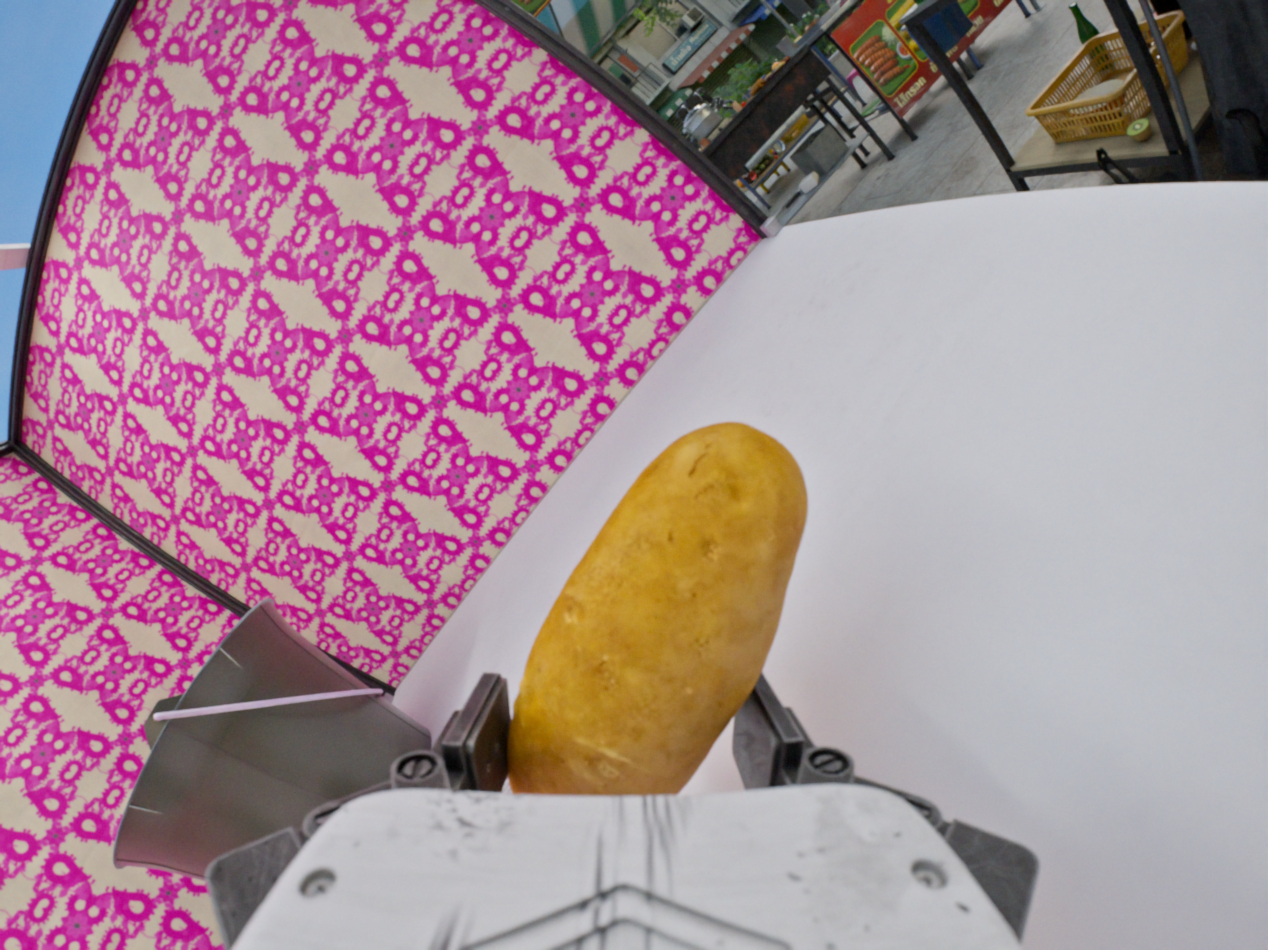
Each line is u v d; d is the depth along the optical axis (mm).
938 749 107
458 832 57
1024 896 53
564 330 571
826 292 318
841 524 189
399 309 534
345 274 504
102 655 465
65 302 435
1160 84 443
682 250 539
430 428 609
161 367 511
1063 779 77
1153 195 116
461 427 614
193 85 356
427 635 771
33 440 512
